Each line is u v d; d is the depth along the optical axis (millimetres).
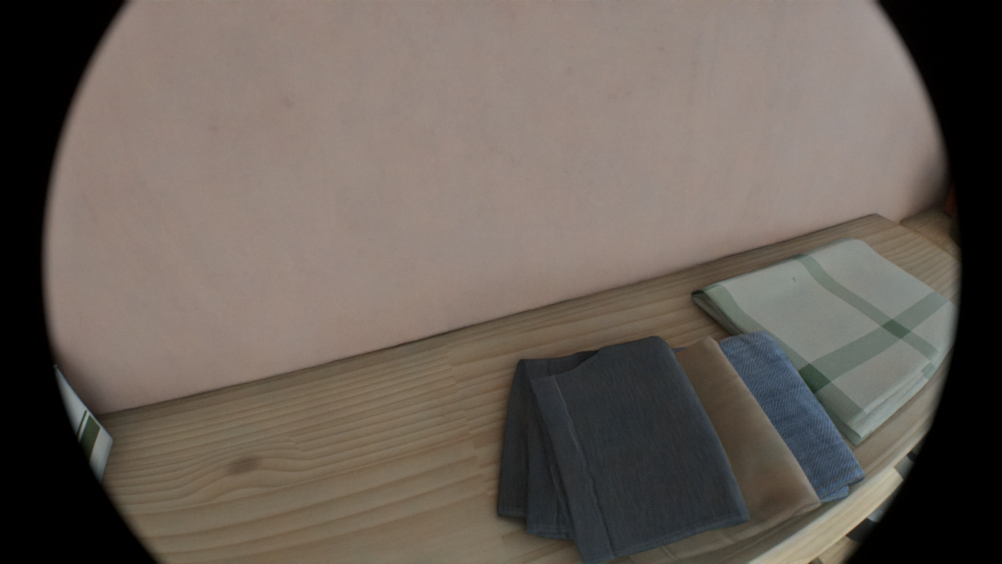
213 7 196
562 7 253
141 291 263
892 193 484
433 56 247
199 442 276
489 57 257
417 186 288
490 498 235
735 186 382
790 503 185
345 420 290
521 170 306
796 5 298
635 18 270
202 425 290
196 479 250
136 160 221
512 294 368
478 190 304
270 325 310
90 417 252
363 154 265
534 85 276
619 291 395
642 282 404
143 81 201
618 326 353
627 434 238
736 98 330
